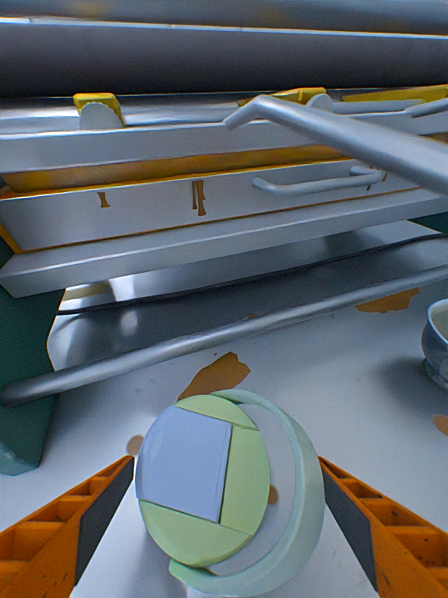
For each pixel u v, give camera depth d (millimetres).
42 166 74
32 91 136
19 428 127
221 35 144
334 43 164
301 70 167
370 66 179
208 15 92
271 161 192
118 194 146
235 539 90
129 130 75
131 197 150
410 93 134
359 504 68
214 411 127
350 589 96
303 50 159
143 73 142
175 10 88
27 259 146
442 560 56
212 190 164
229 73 155
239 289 263
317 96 95
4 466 120
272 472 128
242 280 267
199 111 98
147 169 165
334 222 189
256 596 96
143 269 160
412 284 184
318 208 199
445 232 287
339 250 325
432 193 219
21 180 146
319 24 106
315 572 100
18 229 141
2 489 127
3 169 71
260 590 74
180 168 172
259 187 160
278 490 122
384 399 158
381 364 179
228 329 149
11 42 119
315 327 212
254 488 106
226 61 150
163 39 136
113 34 130
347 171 190
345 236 360
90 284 283
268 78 165
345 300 169
